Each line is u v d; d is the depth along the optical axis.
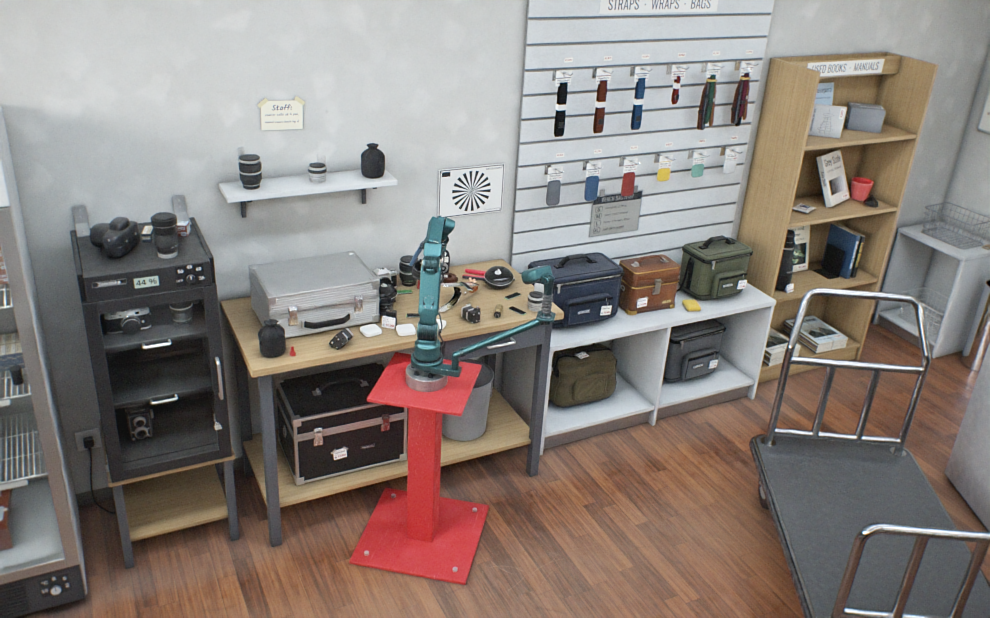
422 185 3.530
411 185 3.508
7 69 2.721
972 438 3.720
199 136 3.062
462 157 3.559
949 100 4.751
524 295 3.532
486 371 3.711
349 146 3.323
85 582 3.023
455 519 3.474
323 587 3.134
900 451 3.545
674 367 4.242
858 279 4.596
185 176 3.098
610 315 3.871
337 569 3.216
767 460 3.471
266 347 2.968
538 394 3.581
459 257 3.753
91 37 2.787
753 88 4.061
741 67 3.893
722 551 3.411
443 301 3.444
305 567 3.216
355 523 3.442
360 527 3.423
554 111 3.633
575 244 3.985
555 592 3.172
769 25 3.949
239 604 3.043
